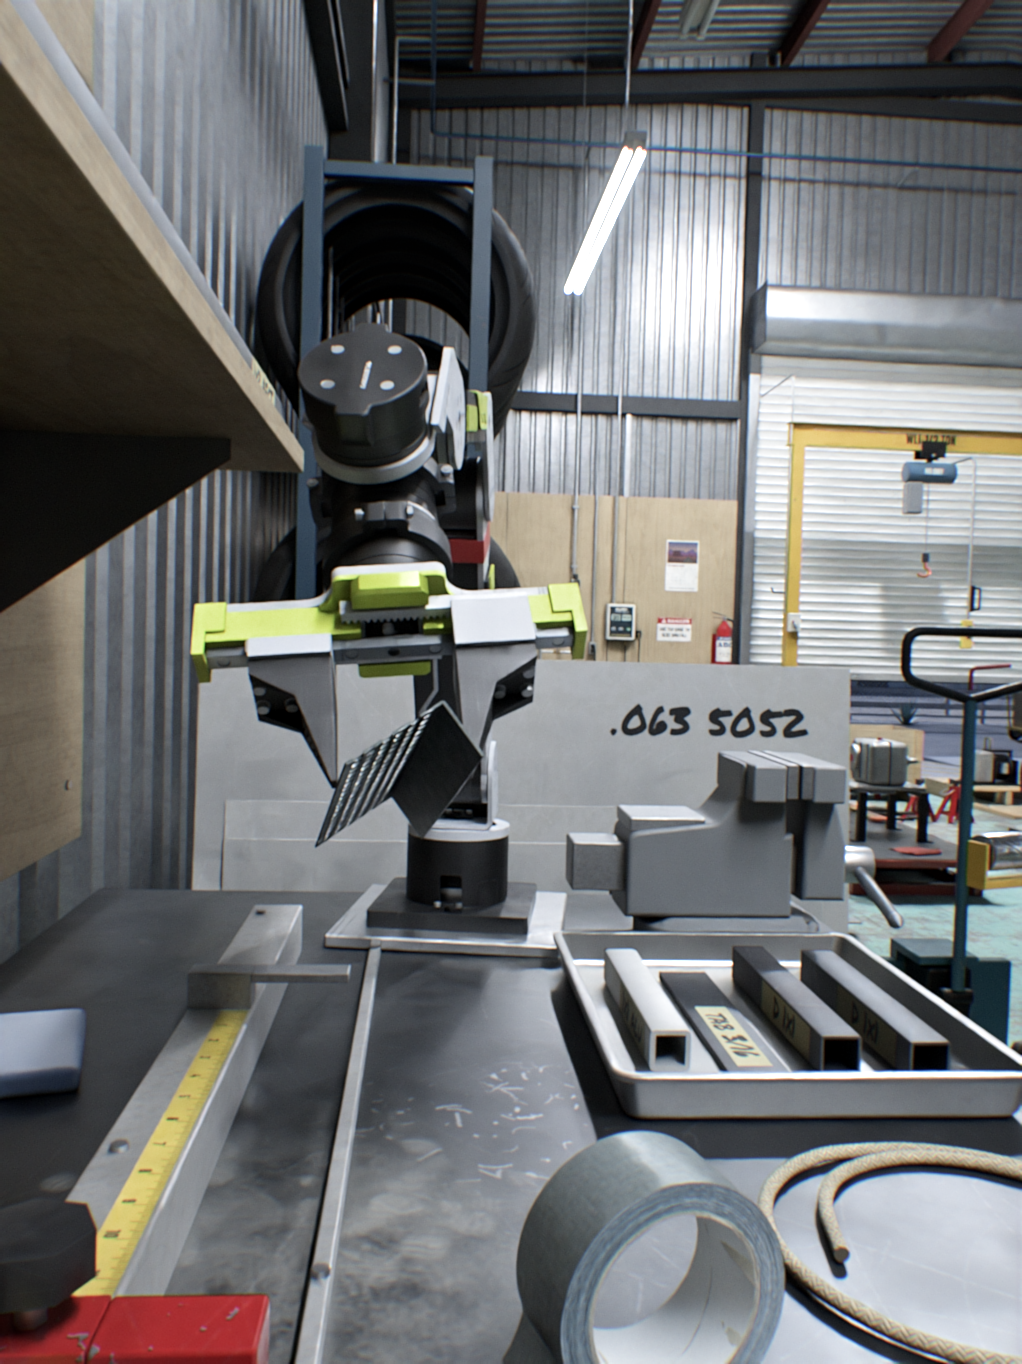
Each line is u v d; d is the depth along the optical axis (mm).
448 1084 668
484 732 506
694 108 9545
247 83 2479
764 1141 603
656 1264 480
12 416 766
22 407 734
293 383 2446
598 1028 685
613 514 9535
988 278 9773
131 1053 703
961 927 2793
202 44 1982
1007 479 9750
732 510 9611
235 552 2458
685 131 9524
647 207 9544
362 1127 606
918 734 8599
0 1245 336
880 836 5807
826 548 9633
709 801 1054
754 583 9610
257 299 2461
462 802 1008
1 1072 627
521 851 1520
